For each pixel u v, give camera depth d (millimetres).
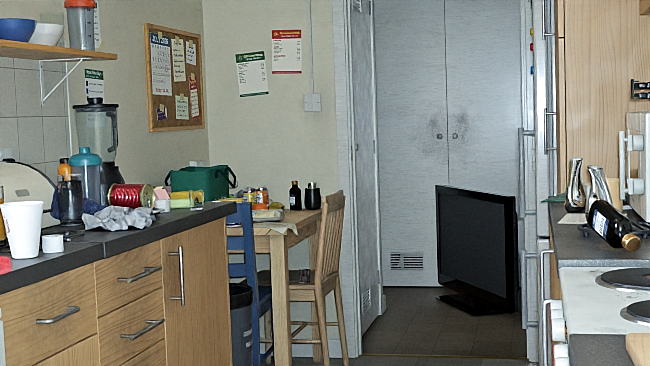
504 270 5136
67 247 2077
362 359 4460
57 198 2540
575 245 1833
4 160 2740
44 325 1922
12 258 1935
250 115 4520
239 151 4548
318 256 3977
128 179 3670
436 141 6125
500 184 6055
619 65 2818
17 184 2420
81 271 2082
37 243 1934
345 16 4374
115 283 2287
